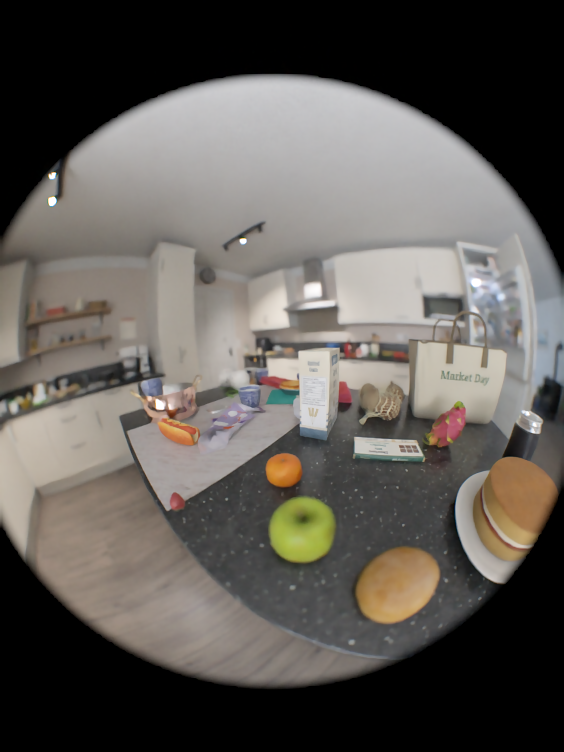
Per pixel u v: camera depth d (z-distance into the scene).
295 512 0.159
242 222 1.445
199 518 0.197
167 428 0.400
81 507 0.668
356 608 0.061
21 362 0.560
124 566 0.410
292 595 0.092
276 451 0.373
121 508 0.860
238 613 0.335
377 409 0.474
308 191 0.964
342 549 0.142
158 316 1.589
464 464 0.200
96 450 1.103
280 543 0.130
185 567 0.565
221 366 3.050
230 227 1.512
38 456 0.533
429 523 0.131
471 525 0.078
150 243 1.405
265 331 3.708
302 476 0.289
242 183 0.845
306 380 0.391
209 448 0.383
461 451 0.237
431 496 0.173
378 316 2.009
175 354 1.798
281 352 2.959
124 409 1.375
